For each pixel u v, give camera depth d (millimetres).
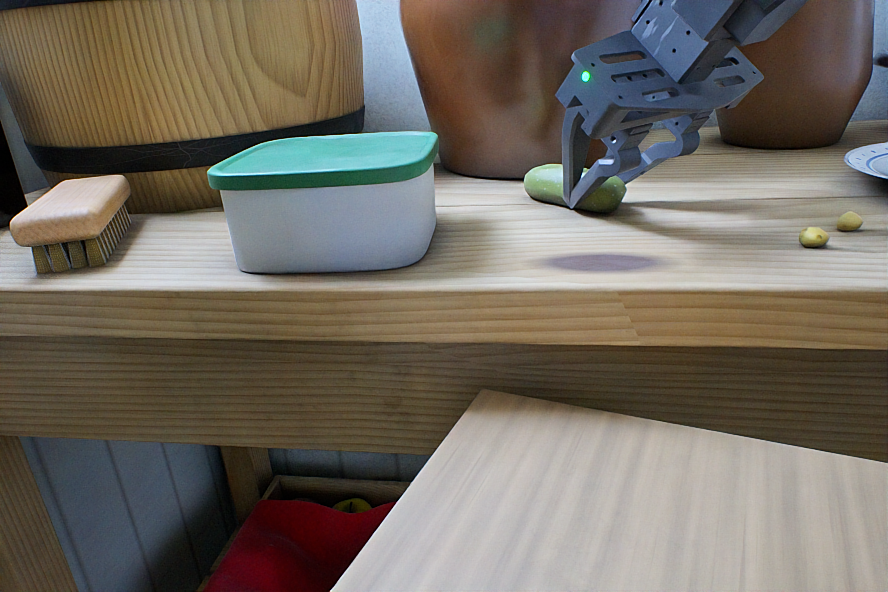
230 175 344
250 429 444
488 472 302
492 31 480
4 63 501
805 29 542
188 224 487
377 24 762
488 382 398
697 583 235
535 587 238
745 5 303
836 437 374
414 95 787
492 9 472
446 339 346
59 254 398
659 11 354
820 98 559
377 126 810
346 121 590
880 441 371
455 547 259
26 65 485
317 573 870
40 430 477
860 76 557
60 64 473
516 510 277
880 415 364
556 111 510
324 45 541
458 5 482
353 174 336
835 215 402
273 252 363
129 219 498
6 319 390
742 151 600
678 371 374
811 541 250
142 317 373
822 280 310
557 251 374
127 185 489
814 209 417
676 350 369
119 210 476
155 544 901
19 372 457
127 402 452
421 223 370
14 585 540
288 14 505
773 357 361
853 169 508
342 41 564
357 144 420
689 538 256
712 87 371
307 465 1051
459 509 280
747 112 592
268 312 357
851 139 619
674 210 436
